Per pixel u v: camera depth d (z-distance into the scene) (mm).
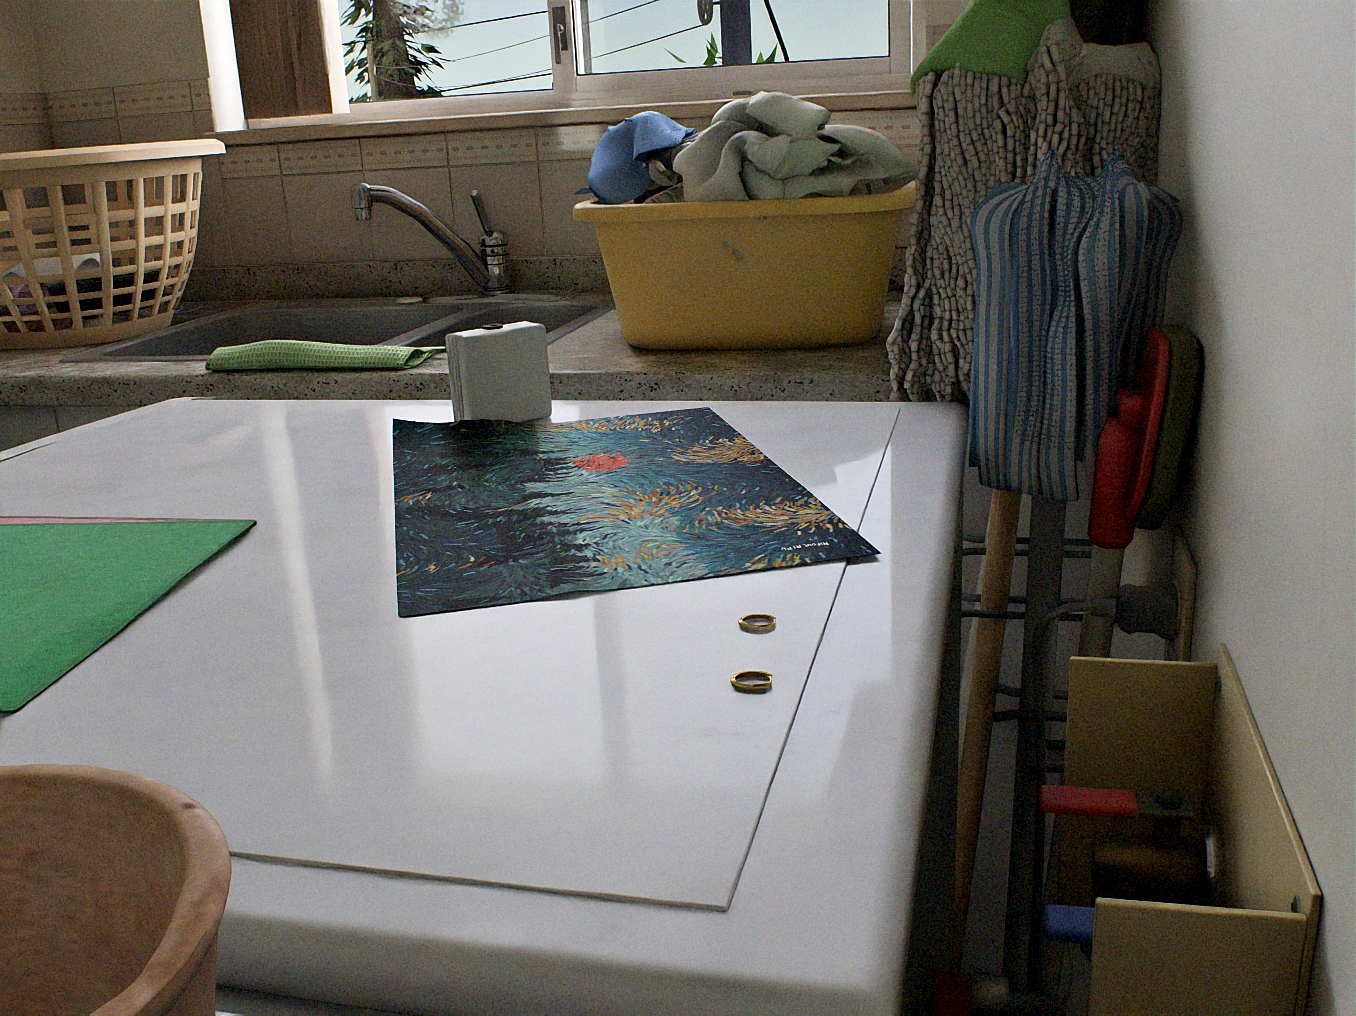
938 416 894
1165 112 851
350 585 621
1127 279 764
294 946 354
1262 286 525
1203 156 686
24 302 1713
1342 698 388
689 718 466
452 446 877
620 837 391
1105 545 744
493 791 422
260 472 840
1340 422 399
